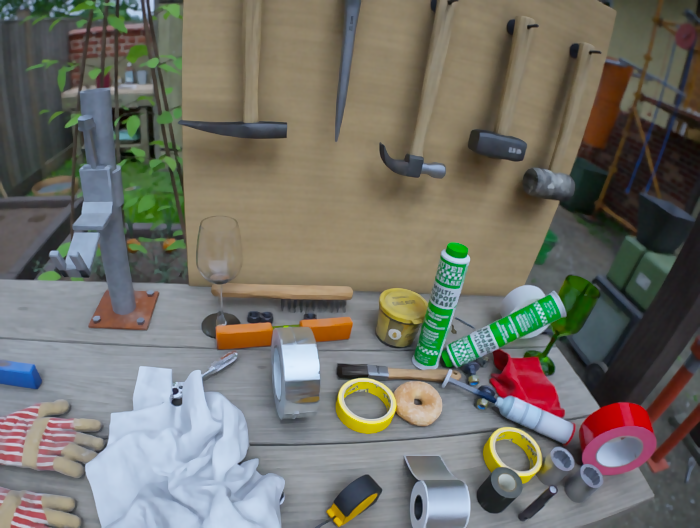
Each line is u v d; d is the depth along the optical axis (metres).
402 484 0.510
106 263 0.660
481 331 0.671
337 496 0.446
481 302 0.906
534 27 0.511
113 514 0.417
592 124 3.976
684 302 0.729
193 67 0.579
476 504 0.486
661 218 1.491
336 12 0.546
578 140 0.699
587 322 2.430
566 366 0.741
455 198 0.767
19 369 0.536
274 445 0.550
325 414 0.602
